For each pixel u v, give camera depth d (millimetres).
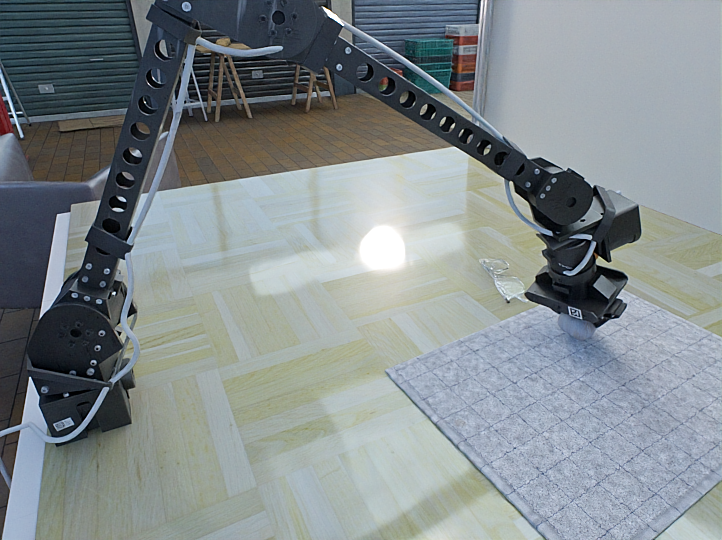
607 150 1316
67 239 1123
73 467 570
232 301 879
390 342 770
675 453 574
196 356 745
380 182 1438
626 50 1208
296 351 753
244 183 1442
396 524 504
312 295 895
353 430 614
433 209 1251
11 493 544
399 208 1259
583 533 489
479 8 7369
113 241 526
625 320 809
